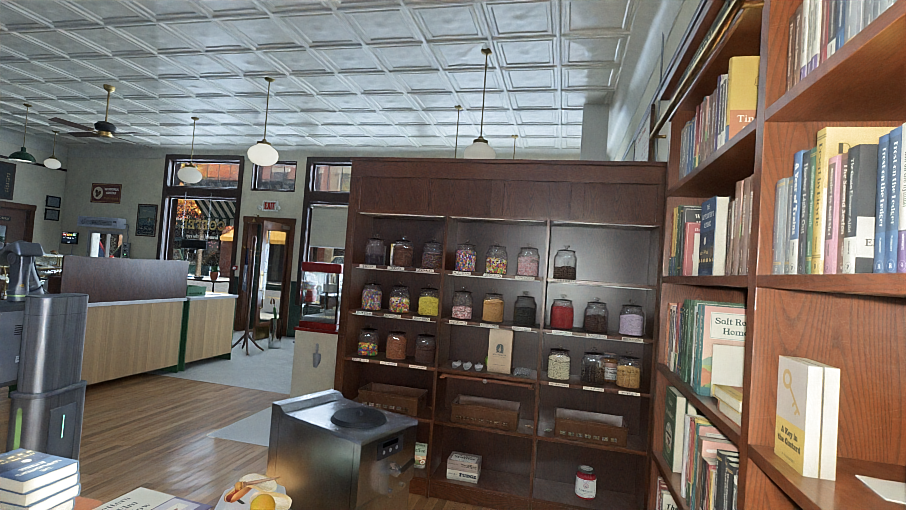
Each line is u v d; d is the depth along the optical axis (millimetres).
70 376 1834
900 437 845
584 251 3224
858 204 634
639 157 4402
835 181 695
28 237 9784
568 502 2906
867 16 667
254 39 4667
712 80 1496
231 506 1603
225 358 6691
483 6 3790
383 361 3200
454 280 3424
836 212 692
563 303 3239
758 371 901
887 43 608
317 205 9018
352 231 3296
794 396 800
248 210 9333
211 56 5102
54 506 1258
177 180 10040
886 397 852
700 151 1452
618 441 2859
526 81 5185
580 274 3223
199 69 5534
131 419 4097
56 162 9079
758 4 928
